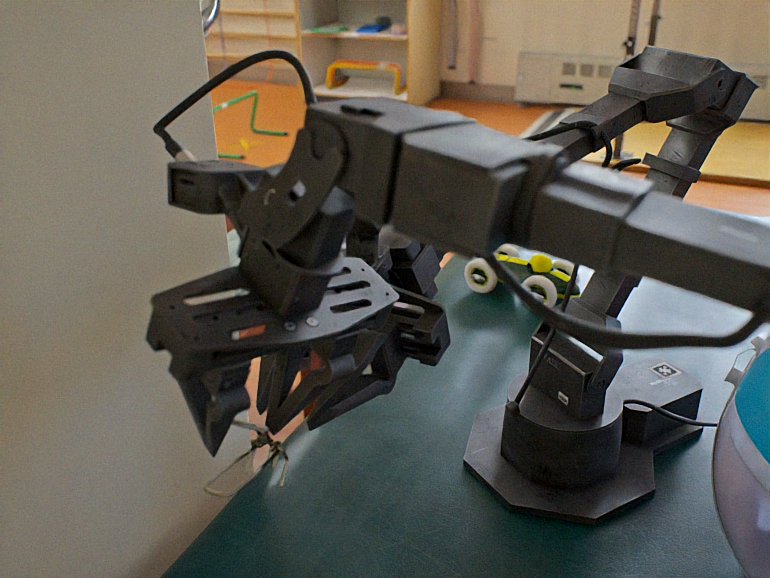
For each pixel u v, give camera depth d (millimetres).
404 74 4729
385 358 550
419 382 1018
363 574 728
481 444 882
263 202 382
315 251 392
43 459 653
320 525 785
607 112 694
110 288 690
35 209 599
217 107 3613
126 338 722
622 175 330
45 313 627
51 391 648
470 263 1230
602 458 809
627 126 696
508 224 317
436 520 789
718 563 734
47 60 585
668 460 867
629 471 837
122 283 703
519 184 312
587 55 4247
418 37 4241
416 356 563
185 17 717
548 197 305
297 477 851
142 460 776
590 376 775
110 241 680
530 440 808
